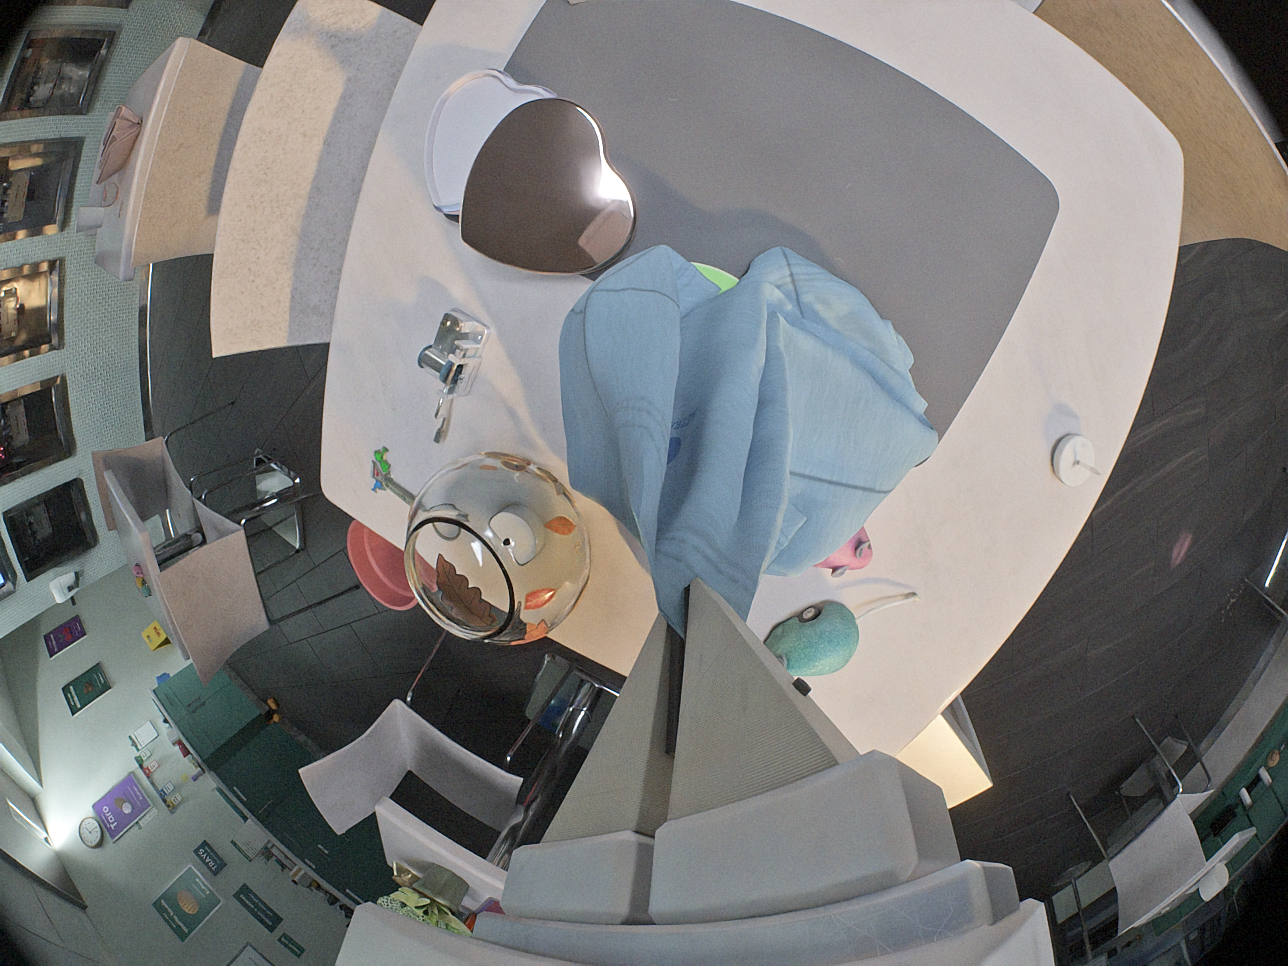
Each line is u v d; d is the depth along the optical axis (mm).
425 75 208
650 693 62
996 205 143
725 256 203
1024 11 74
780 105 164
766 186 183
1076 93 87
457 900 632
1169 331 474
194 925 1071
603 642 312
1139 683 726
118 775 1610
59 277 967
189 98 306
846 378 177
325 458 348
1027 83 103
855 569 223
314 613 1864
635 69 176
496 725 1639
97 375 1542
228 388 1583
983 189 143
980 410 186
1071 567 776
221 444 1748
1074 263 136
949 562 217
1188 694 608
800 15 138
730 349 145
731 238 198
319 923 1717
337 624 1807
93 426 1614
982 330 170
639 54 171
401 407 301
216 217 546
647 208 205
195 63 264
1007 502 194
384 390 301
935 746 444
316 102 285
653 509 95
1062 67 83
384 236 260
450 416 289
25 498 1089
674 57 167
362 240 266
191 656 860
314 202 364
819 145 166
